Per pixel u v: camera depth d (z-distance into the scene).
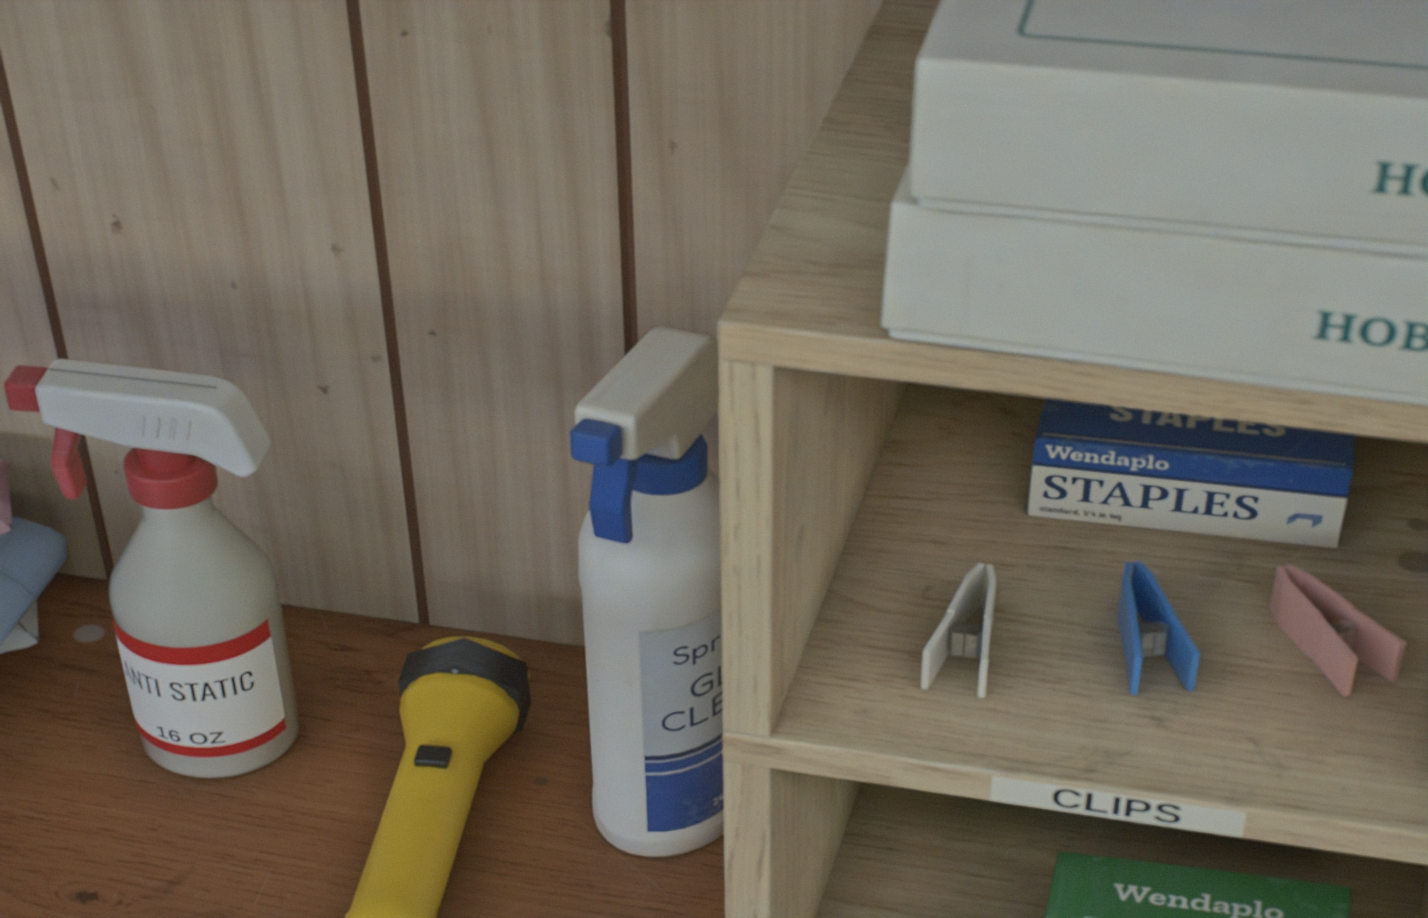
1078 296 0.763
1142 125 0.717
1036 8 0.741
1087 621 0.969
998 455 1.054
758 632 0.888
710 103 1.048
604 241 1.106
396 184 1.111
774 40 1.022
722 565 0.871
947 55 0.719
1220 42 0.723
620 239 1.103
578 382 1.160
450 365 1.171
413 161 1.101
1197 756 0.910
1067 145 0.726
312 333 1.178
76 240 1.173
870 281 0.821
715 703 1.101
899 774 0.916
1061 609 0.975
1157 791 0.896
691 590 1.050
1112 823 1.143
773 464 0.840
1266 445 0.989
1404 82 0.702
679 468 1.030
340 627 1.282
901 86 0.924
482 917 1.124
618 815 1.139
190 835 1.167
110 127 1.127
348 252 1.142
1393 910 1.098
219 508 1.265
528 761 1.203
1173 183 0.727
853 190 0.866
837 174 0.875
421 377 1.180
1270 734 0.918
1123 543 1.007
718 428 1.159
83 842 1.164
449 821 1.129
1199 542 1.007
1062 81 0.713
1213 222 0.732
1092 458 0.996
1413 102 0.695
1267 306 0.749
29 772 1.202
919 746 0.916
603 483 1.004
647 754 1.106
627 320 1.133
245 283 1.167
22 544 1.241
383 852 1.110
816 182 0.871
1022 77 0.715
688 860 1.150
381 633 1.278
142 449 1.097
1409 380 0.753
